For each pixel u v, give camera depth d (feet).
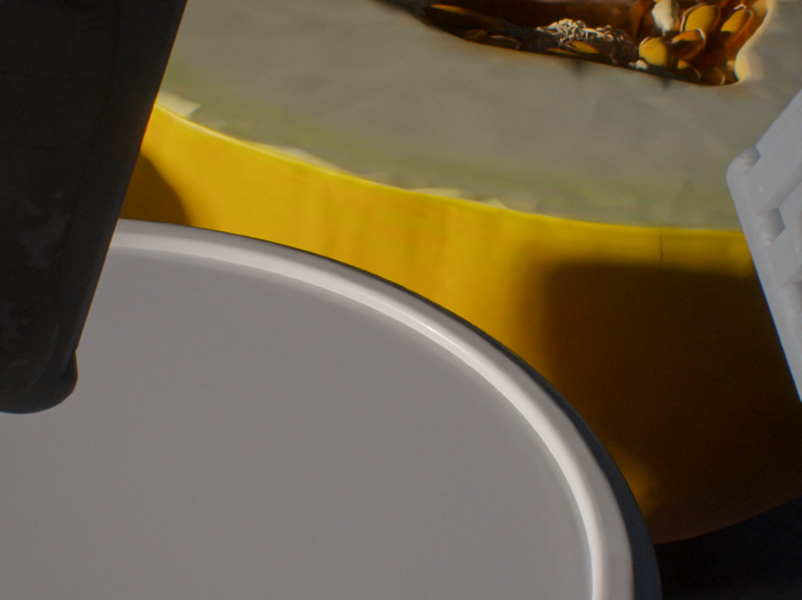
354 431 0.523
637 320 0.680
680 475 0.748
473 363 0.557
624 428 0.723
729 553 0.952
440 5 0.832
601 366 0.696
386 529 0.486
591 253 0.662
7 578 0.455
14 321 0.222
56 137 0.195
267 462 0.506
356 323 0.573
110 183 0.209
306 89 0.733
